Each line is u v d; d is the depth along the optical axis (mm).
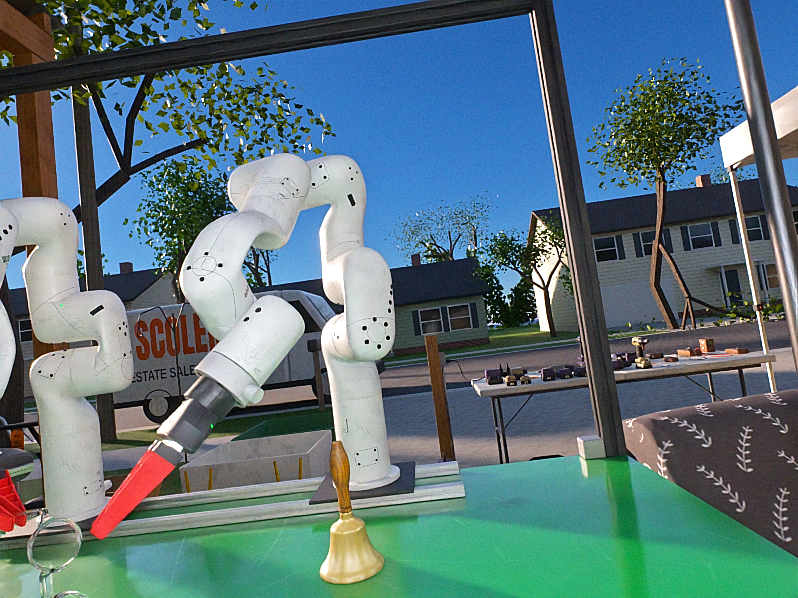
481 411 6429
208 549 733
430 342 3726
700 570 506
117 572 693
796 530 976
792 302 404
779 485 1024
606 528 630
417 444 5028
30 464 597
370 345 810
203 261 587
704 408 1172
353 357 836
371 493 814
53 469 883
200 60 1054
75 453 896
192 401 527
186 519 836
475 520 711
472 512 742
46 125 2075
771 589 459
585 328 947
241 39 1034
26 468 593
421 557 617
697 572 503
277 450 3079
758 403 1170
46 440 890
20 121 2030
